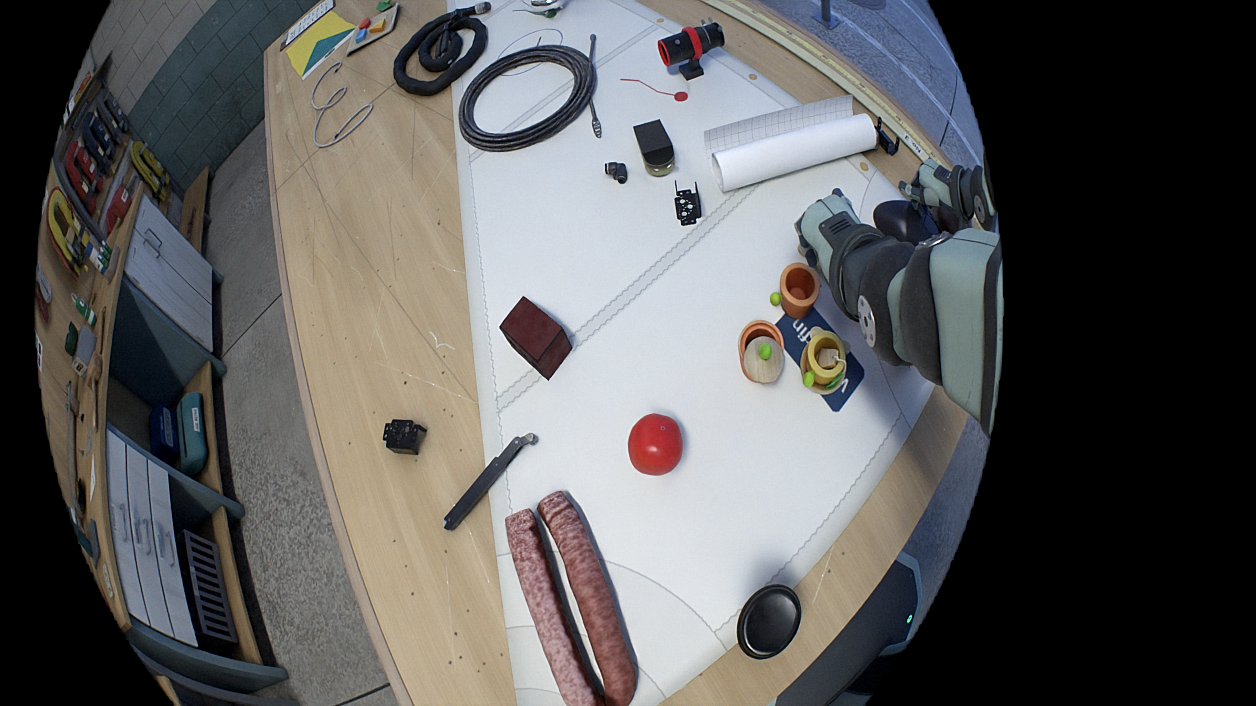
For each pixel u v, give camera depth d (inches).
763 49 30.34
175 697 23.87
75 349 48.00
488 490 23.18
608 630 17.00
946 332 5.18
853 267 10.46
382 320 30.90
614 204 28.43
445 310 29.34
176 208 127.66
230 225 113.72
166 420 74.27
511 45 40.97
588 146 31.42
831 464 17.49
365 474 26.05
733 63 30.60
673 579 18.20
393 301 31.30
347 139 43.77
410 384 27.79
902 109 23.36
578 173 30.59
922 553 30.79
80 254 65.28
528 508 20.84
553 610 18.25
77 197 65.73
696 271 24.51
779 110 24.61
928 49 58.75
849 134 22.24
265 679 48.27
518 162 33.04
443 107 39.84
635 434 19.62
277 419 74.41
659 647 16.95
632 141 30.28
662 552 18.95
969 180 11.80
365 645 51.48
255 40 122.18
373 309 31.66
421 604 21.43
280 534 63.65
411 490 24.62
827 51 28.14
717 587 17.29
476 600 20.73
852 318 11.73
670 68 32.43
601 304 25.70
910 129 22.43
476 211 32.26
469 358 27.15
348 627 53.35
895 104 23.78
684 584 17.92
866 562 14.52
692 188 26.95
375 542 23.86
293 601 57.52
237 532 66.68
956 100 50.54
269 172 48.13
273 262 95.62
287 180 45.15
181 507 58.45
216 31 111.47
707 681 15.35
